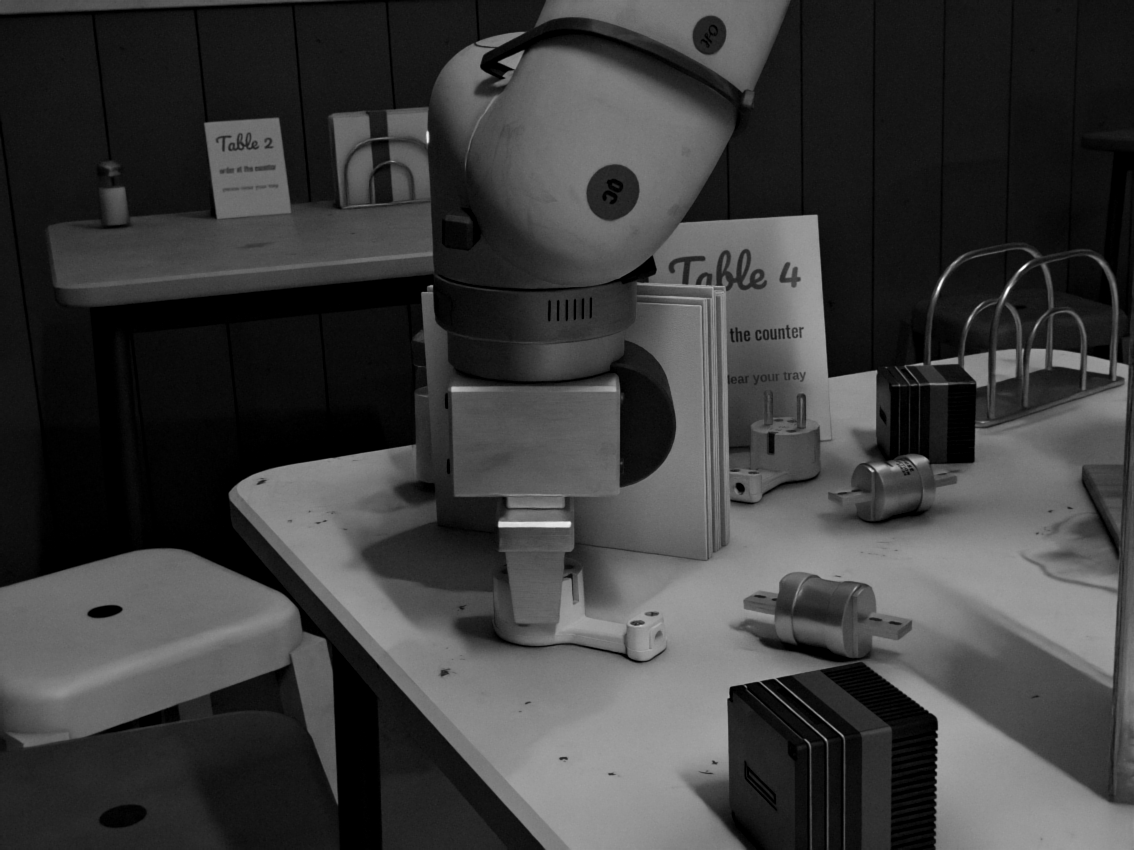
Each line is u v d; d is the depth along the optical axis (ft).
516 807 1.648
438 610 2.186
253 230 6.406
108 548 8.163
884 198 9.448
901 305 9.668
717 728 1.788
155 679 4.359
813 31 9.017
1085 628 2.020
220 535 8.373
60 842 3.390
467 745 1.784
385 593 2.261
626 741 1.767
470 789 1.767
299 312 5.641
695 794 1.641
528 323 1.838
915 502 2.456
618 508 2.379
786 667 1.944
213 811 3.489
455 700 1.894
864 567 2.274
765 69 8.957
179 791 3.593
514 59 1.774
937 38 9.335
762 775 1.491
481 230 1.755
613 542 2.399
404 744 7.054
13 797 3.592
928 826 1.483
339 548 2.464
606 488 1.902
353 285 5.682
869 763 1.444
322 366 8.374
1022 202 9.833
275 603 4.706
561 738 1.782
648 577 2.275
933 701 1.831
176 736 3.851
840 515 2.509
